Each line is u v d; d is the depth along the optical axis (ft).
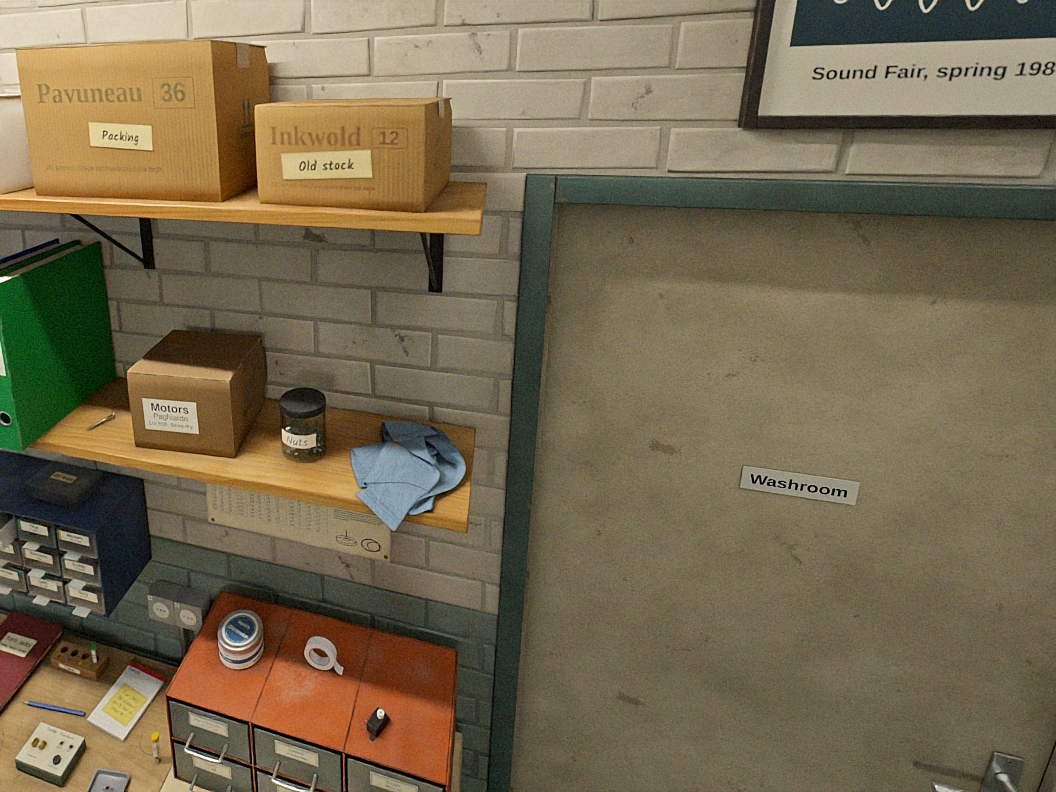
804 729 3.710
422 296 3.477
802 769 3.778
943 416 3.079
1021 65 2.429
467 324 3.436
